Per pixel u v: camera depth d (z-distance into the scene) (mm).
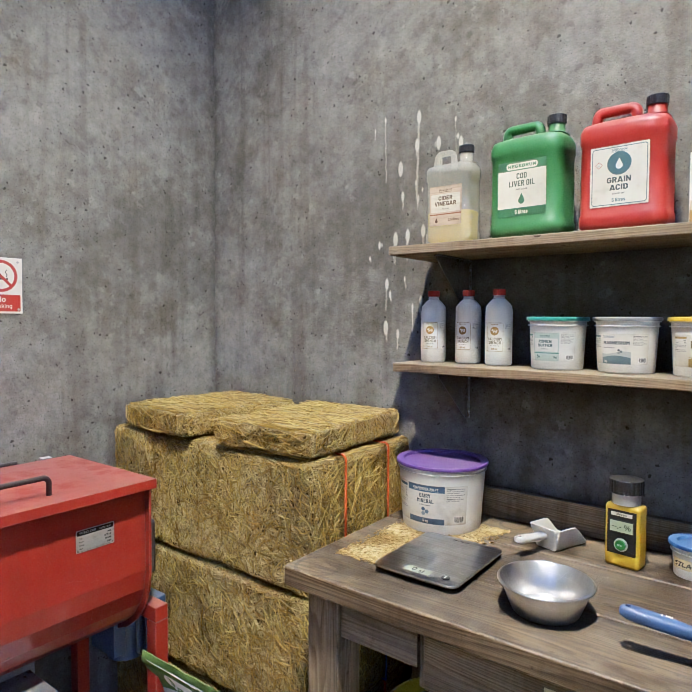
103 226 1985
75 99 1896
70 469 1649
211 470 1702
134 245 2079
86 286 1944
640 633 1042
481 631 1047
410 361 1659
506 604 1146
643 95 1420
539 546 1440
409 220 1820
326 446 1525
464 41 1693
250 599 1607
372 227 1903
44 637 1386
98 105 1958
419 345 1812
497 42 1634
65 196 1880
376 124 1882
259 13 2175
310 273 2066
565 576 1172
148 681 1603
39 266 1822
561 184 1374
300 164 2078
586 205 1335
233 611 1657
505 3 1617
